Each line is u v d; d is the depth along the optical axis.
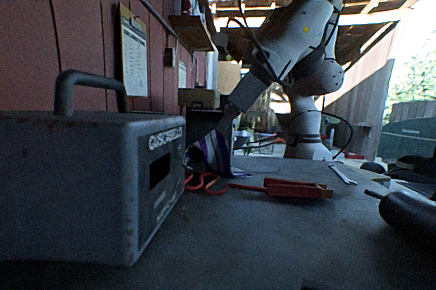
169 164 0.309
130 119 0.244
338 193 0.481
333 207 0.411
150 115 0.346
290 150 0.901
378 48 4.738
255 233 0.312
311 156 0.859
